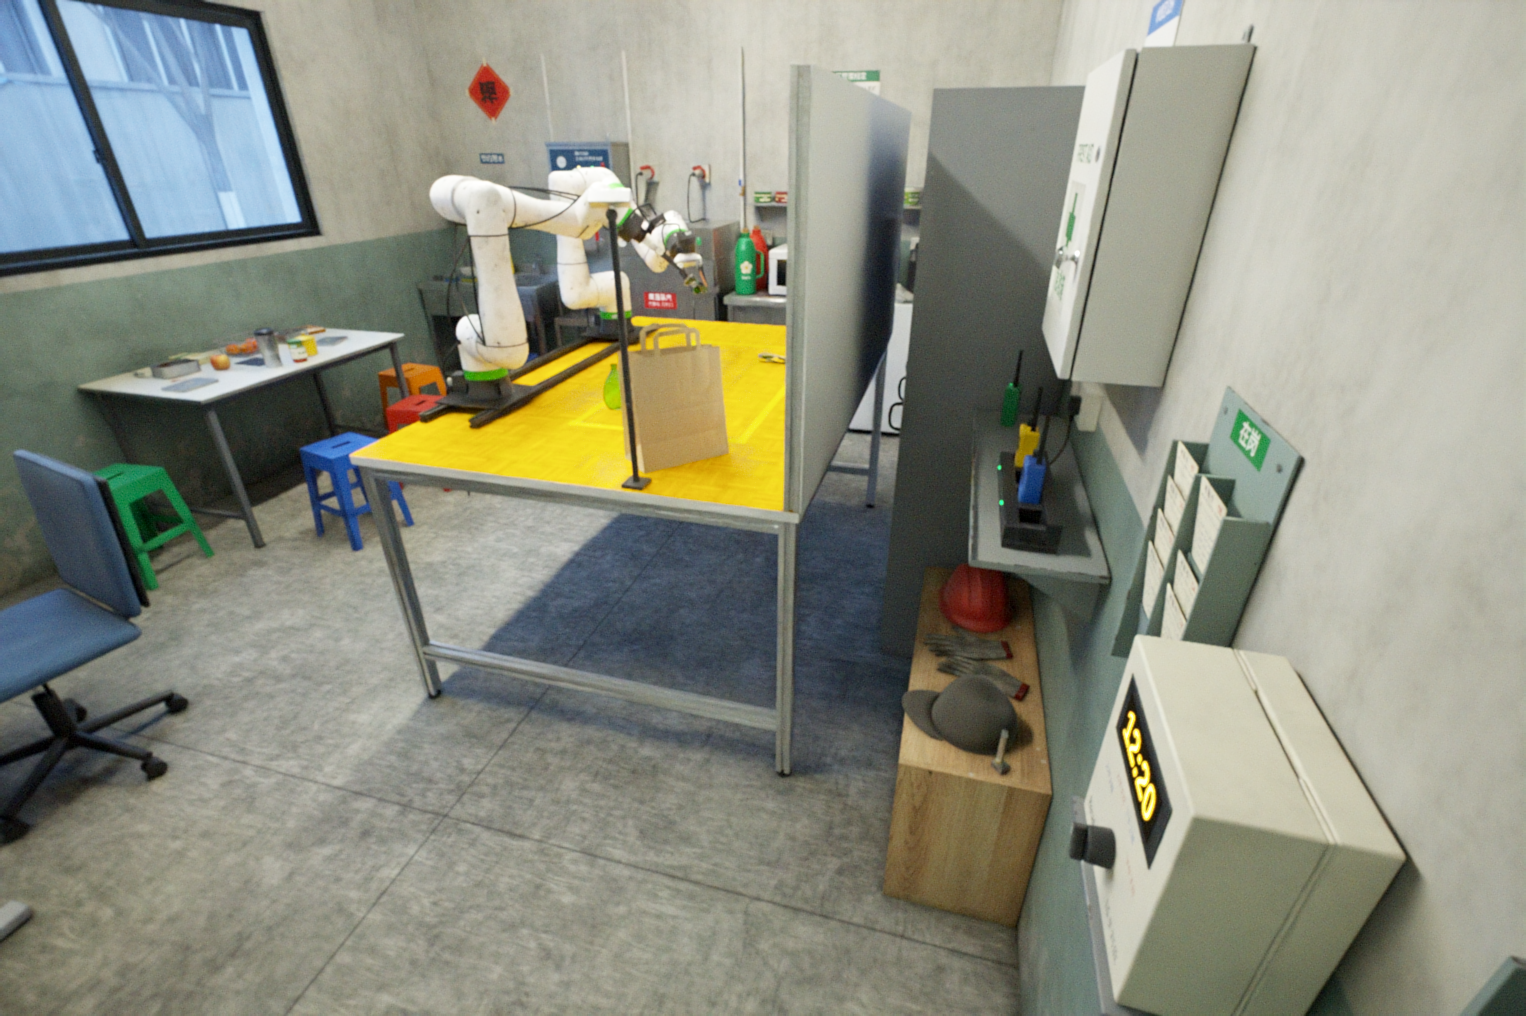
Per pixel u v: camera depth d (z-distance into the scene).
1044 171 1.791
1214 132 0.918
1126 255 1.007
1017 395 1.835
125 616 2.127
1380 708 0.485
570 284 2.889
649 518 3.552
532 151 4.827
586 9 4.342
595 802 2.009
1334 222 0.630
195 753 2.171
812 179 1.333
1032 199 1.826
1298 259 0.690
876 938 1.664
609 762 2.140
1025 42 3.835
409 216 4.784
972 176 1.839
